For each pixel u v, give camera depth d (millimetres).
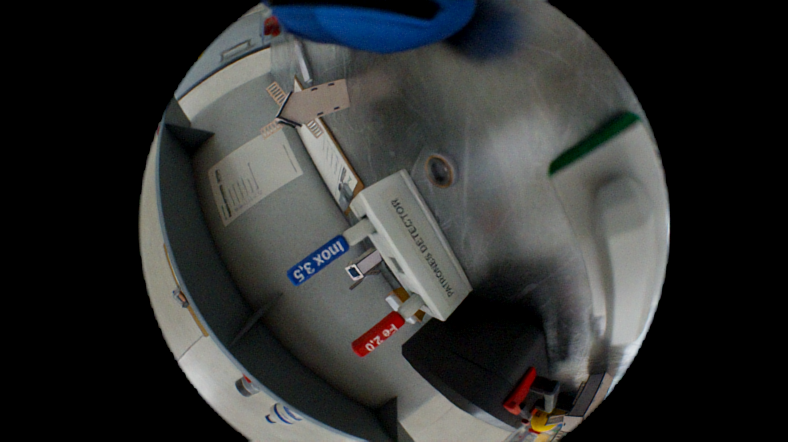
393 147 170
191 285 150
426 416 570
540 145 71
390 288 554
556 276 100
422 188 174
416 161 158
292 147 454
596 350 71
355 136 213
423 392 556
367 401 450
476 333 167
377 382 484
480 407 84
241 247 363
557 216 83
